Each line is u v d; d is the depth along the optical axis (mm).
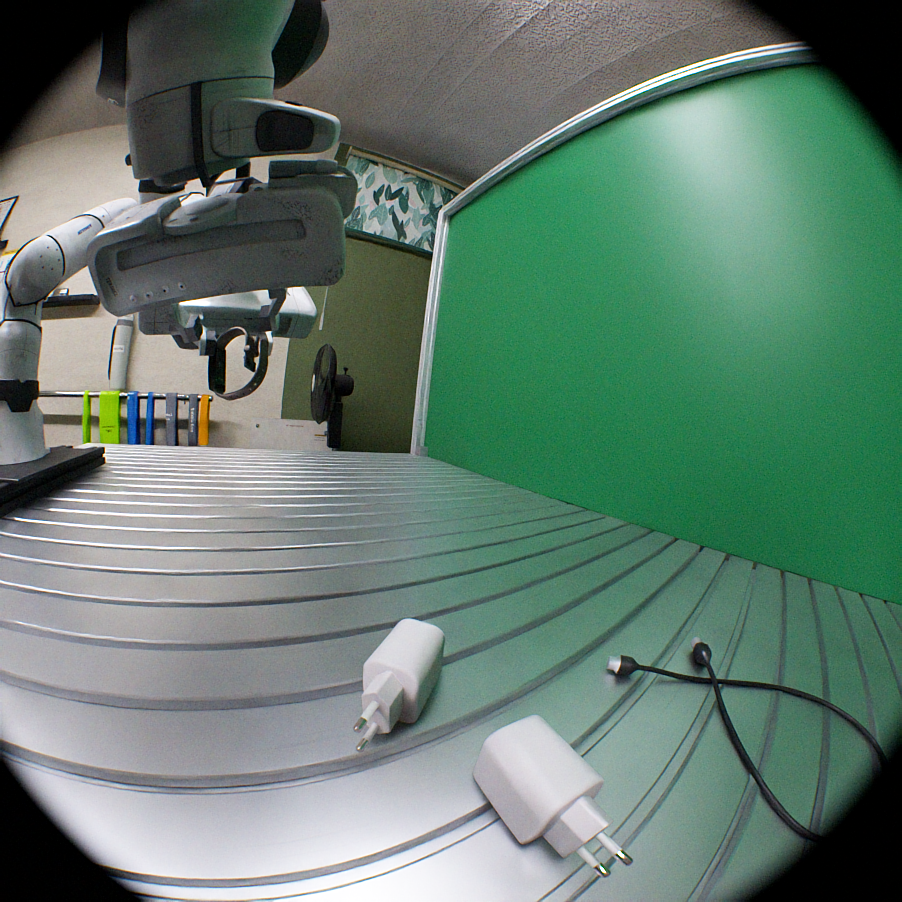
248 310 257
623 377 569
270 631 182
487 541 422
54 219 534
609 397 598
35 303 176
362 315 1873
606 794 77
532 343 785
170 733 73
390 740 116
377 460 1010
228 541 300
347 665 168
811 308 236
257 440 1616
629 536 469
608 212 551
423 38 670
